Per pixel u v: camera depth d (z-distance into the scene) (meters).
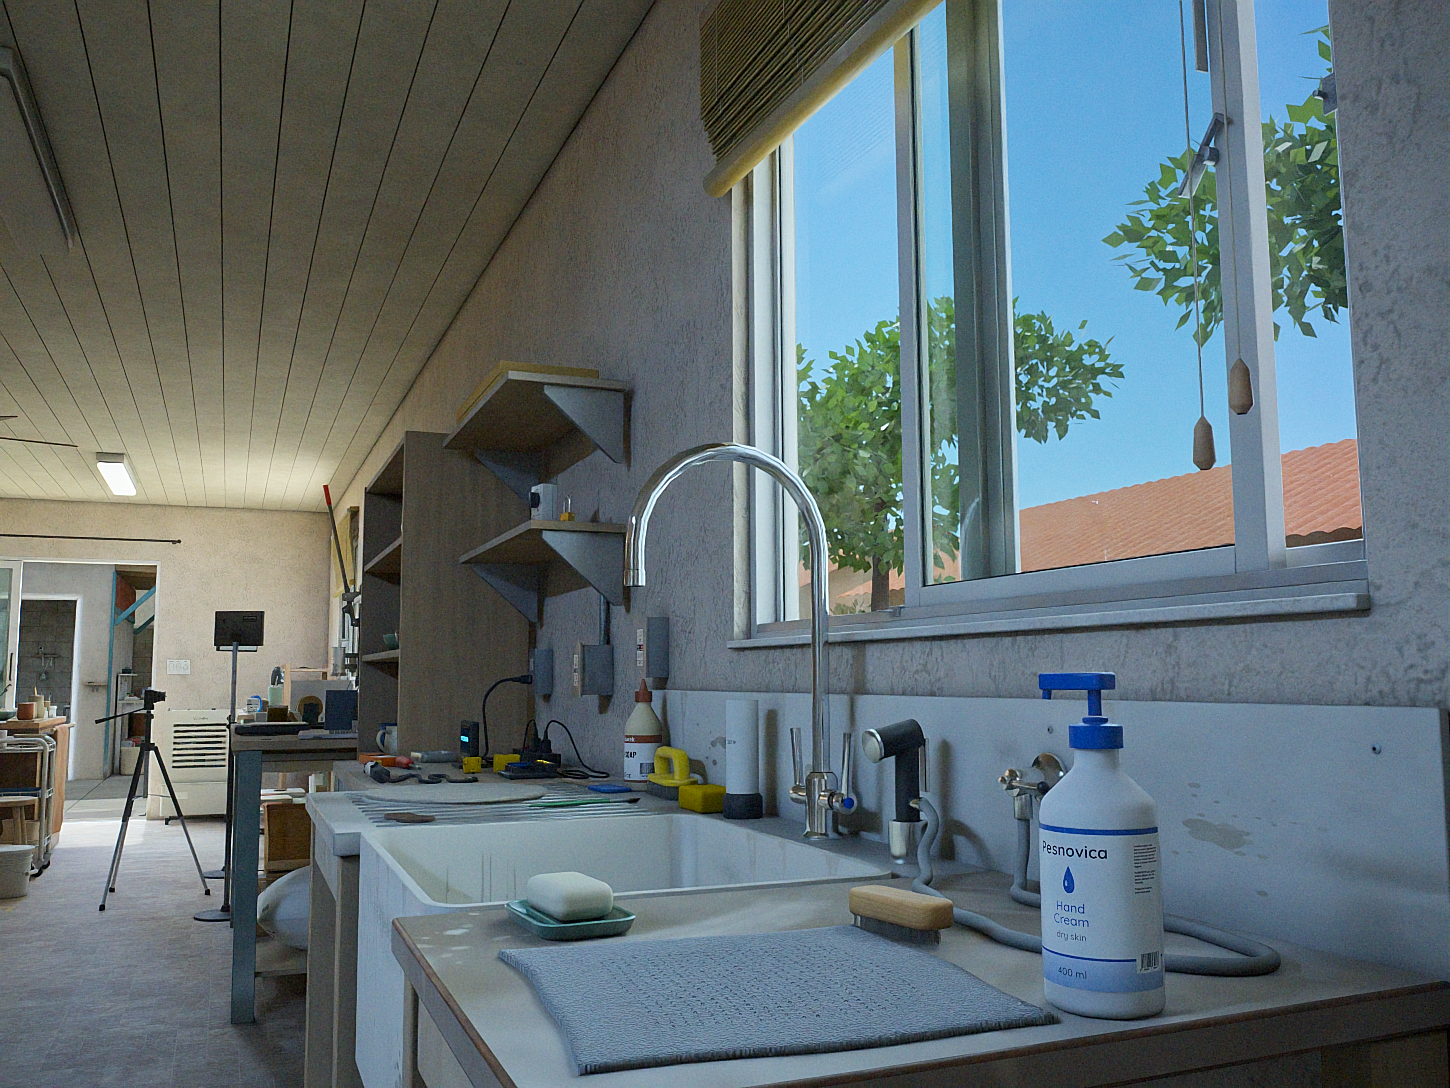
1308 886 0.898
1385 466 0.867
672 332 2.317
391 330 4.844
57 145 3.136
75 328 4.781
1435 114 0.839
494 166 3.294
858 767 1.545
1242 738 0.962
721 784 1.967
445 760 2.907
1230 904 0.967
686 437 2.223
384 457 6.725
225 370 5.453
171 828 8.871
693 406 2.195
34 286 4.264
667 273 2.357
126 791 11.803
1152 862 0.720
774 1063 0.632
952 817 1.342
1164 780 1.041
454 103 2.929
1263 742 0.943
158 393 5.883
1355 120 0.901
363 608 4.036
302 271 4.133
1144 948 0.709
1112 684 0.753
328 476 8.333
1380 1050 0.766
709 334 2.134
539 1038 0.678
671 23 2.392
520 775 2.413
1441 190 0.833
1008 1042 0.666
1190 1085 1.018
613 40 2.643
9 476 8.256
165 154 3.229
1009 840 1.243
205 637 9.668
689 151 2.266
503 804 1.915
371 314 4.629
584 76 2.801
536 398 2.580
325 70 2.763
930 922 0.892
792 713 1.730
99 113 2.964
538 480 3.195
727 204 2.077
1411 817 0.821
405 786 2.131
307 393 5.904
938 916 0.895
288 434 6.893
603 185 2.804
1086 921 0.713
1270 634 0.959
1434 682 0.825
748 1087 0.596
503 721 3.168
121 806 10.410
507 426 2.866
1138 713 1.074
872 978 0.793
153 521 9.606
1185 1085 1.023
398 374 5.546
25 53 2.670
